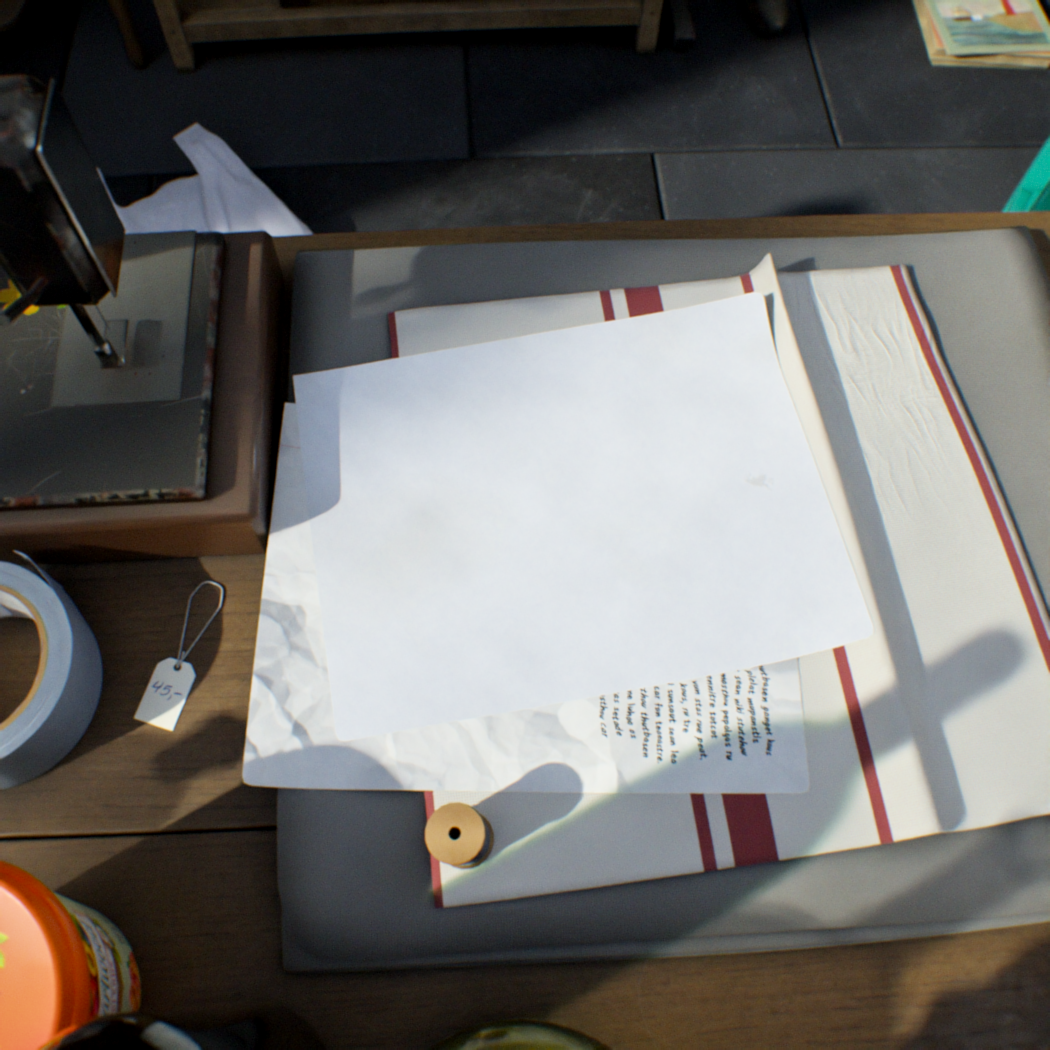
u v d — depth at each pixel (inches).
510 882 18.91
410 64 69.63
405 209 64.31
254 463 21.12
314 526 21.84
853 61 70.33
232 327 22.44
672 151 66.81
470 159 66.51
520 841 19.23
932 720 20.19
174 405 21.07
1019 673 20.64
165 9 64.37
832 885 19.06
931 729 20.09
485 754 19.88
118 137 66.78
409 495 22.12
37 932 15.02
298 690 20.41
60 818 19.96
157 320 21.90
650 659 20.68
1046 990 18.76
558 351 23.53
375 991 18.74
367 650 20.74
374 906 18.82
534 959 18.70
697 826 19.36
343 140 66.69
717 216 64.32
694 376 23.46
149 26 71.20
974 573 21.55
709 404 23.14
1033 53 69.13
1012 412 23.36
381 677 20.50
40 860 19.62
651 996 18.75
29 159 15.23
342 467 22.39
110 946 17.49
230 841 19.84
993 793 19.59
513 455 22.56
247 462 21.06
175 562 22.25
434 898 18.78
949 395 23.36
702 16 71.99
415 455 22.48
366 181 65.24
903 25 72.00
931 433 22.95
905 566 21.60
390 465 22.39
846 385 23.43
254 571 22.18
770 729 20.14
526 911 18.85
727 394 23.22
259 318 22.56
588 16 67.26
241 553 22.11
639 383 23.39
